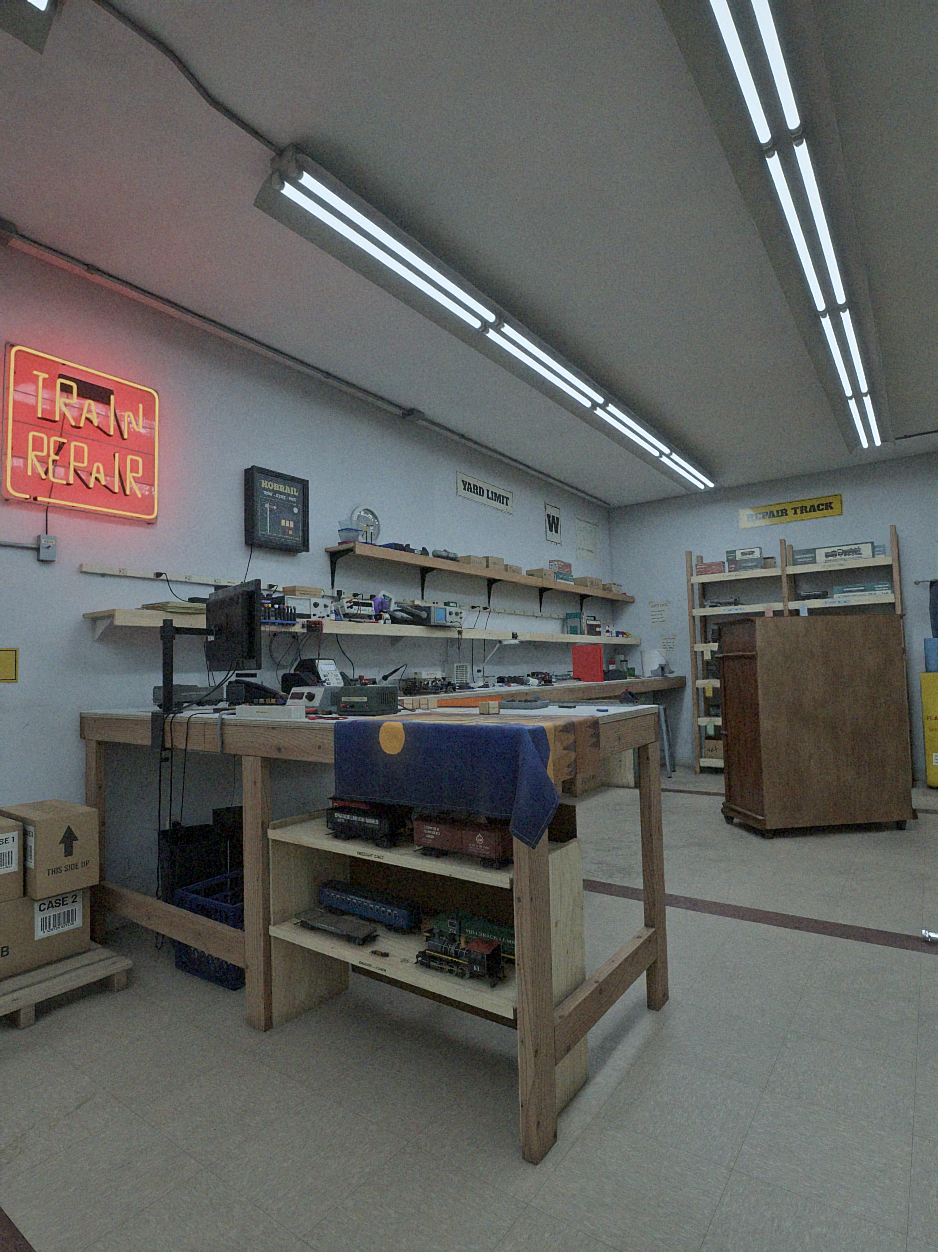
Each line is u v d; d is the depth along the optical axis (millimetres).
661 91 1894
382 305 3013
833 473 5813
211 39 1691
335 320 3130
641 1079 1595
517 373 3535
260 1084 1614
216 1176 1309
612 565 7049
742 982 2068
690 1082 1576
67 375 2615
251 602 2349
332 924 1798
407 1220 1193
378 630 3615
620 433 4601
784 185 2165
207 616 2627
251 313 3042
